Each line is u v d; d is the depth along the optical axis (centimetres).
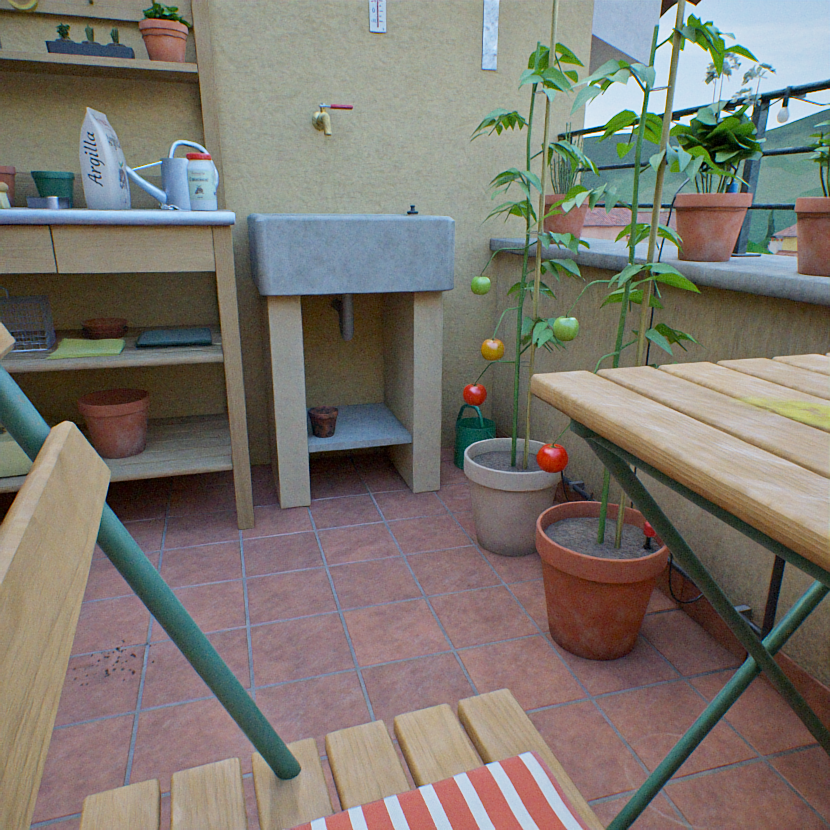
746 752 112.3
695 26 105.6
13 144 185.2
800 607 78.5
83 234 153.5
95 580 161.0
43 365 159.5
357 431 207.8
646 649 137.5
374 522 190.9
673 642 139.8
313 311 222.1
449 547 177.2
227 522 190.2
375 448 243.4
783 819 100.5
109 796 49.9
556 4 139.4
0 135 183.8
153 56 176.5
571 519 145.1
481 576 163.6
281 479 195.4
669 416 50.4
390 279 181.5
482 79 215.7
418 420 202.4
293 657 134.2
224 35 191.7
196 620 145.8
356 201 215.6
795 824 99.7
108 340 177.9
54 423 190.4
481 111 218.5
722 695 79.6
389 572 165.0
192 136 196.8
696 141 137.6
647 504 63.8
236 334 169.7
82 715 119.2
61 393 207.4
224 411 223.5
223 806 49.1
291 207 210.4
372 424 214.5
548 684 127.2
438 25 207.1
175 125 194.8
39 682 22.3
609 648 132.4
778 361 69.4
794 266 130.3
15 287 195.4
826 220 108.8
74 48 170.5
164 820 99.3
